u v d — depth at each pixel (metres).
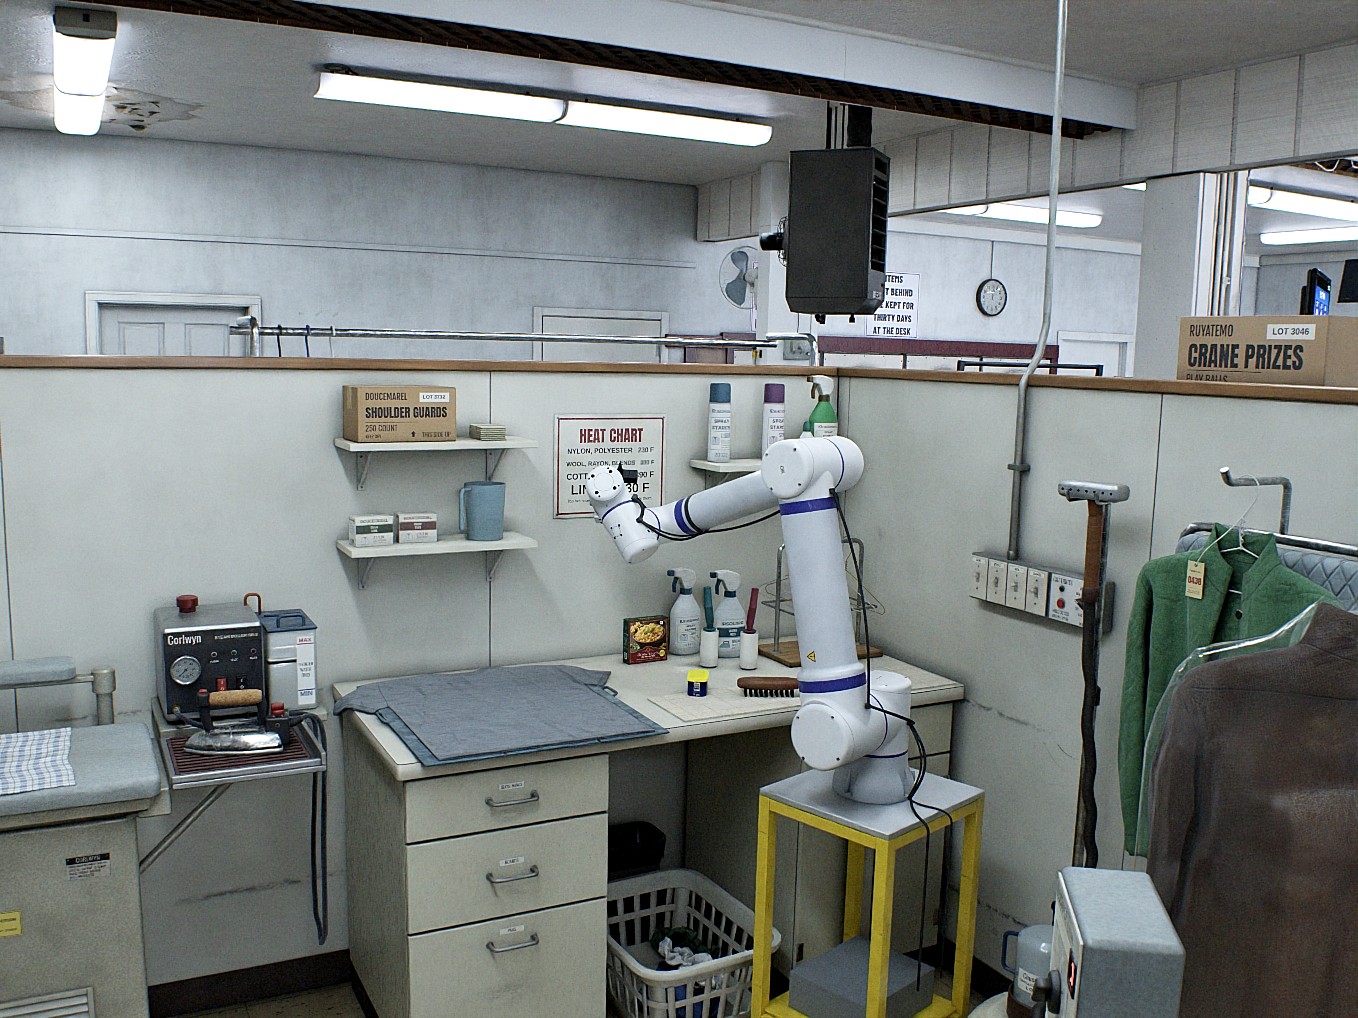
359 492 3.153
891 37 4.667
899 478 3.563
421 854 2.649
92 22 4.447
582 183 8.630
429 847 2.656
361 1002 3.176
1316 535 2.364
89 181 7.141
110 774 2.399
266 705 2.634
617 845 3.635
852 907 3.202
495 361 3.266
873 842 2.662
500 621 3.390
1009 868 3.208
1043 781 3.082
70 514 2.831
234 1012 3.135
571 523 3.451
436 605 3.295
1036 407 3.048
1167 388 2.664
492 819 2.718
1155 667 2.366
